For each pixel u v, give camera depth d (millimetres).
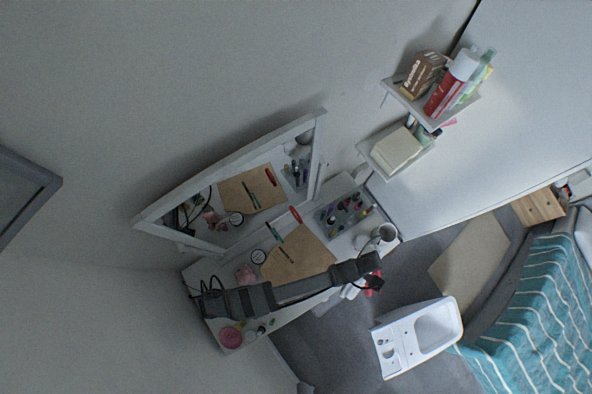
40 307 207
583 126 242
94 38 119
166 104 246
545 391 581
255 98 339
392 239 783
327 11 244
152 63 186
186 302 767
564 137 300
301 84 368
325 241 862
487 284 1421
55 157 177
